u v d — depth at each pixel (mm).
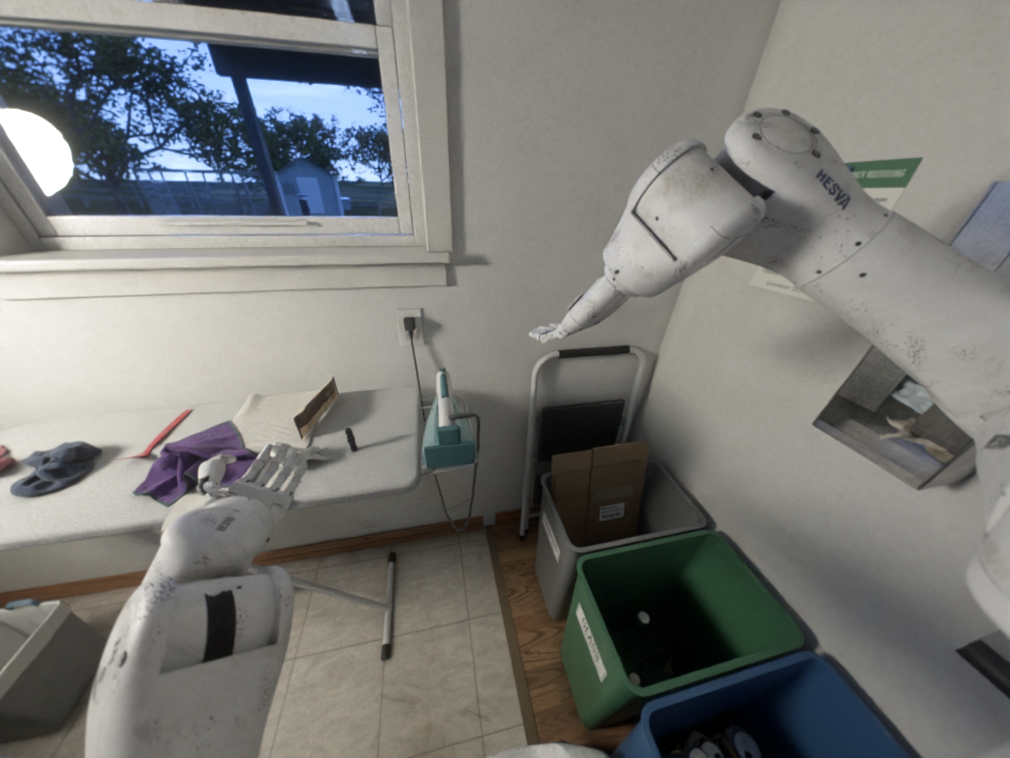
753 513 817
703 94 715
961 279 232
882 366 485
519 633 1126
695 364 961
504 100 650
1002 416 209
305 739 892
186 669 193
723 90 718
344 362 894
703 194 253
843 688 609
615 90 678
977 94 429
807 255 274
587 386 1135
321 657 1052
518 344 980
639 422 1259
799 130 258
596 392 1160
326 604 1187
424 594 1227
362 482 605
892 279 247
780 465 741
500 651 1080
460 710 953
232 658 212
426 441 641
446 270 814
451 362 966
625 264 319
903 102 499
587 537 1148
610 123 710
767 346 747
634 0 605
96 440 680
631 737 630
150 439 688
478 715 945
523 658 1065
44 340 712
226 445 669
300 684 992
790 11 636
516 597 1227
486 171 712
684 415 1023
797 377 689
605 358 1081
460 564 1329
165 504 549
